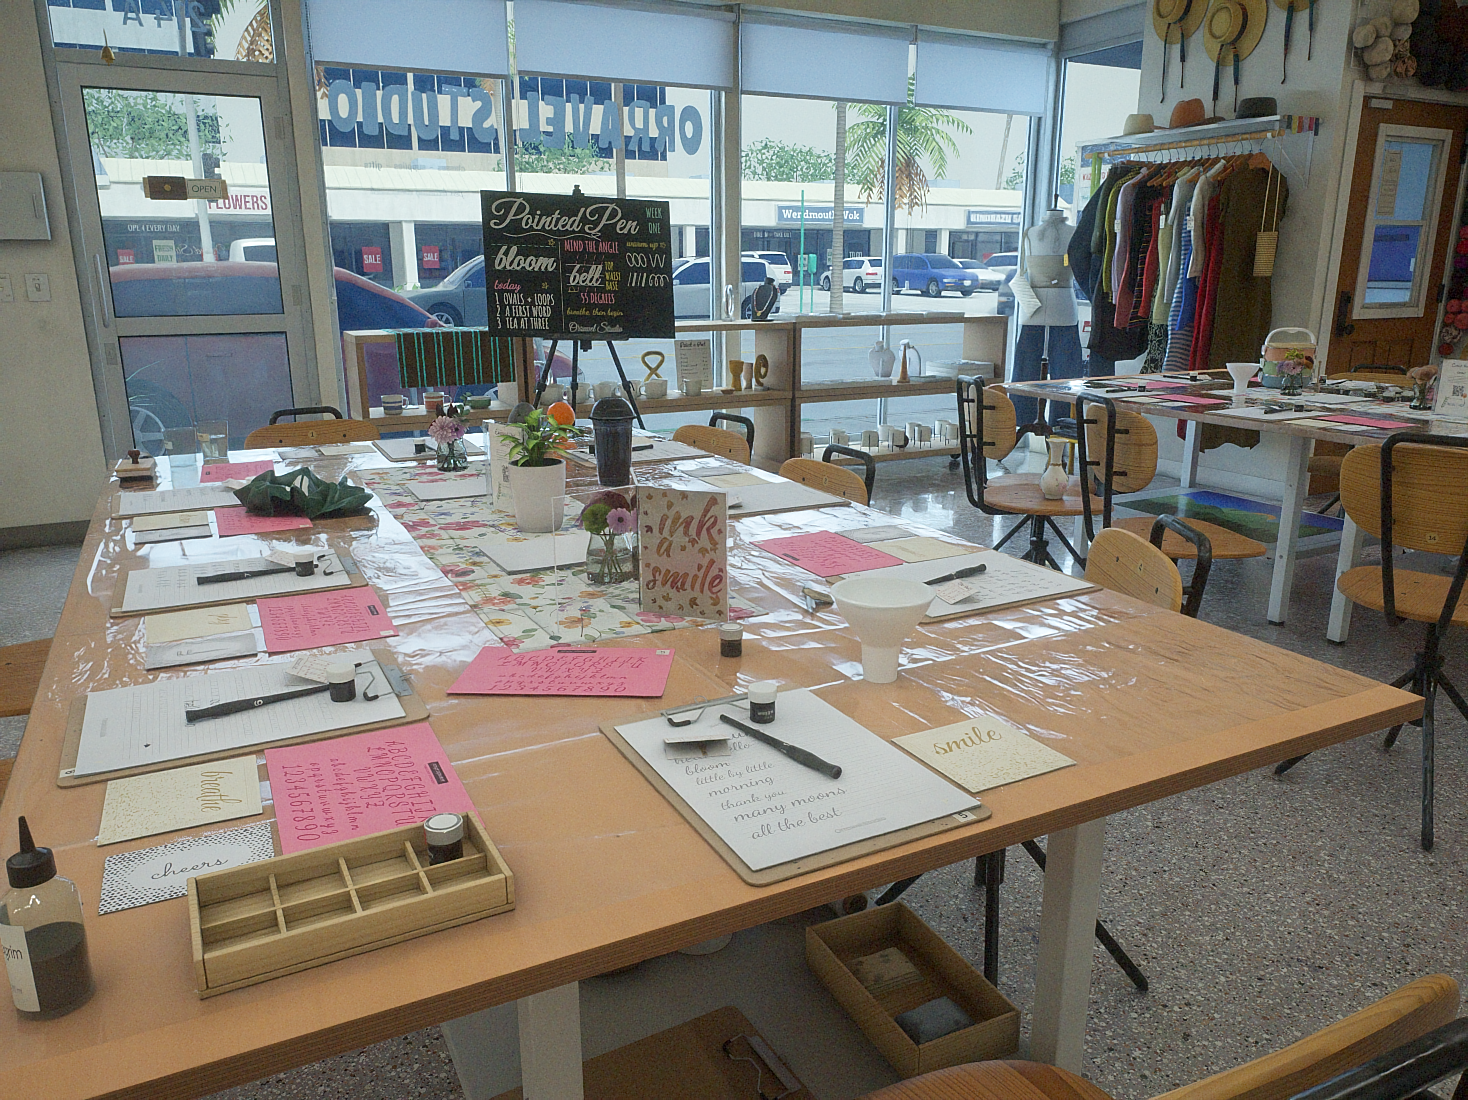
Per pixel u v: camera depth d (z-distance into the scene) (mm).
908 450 6467
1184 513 4248
